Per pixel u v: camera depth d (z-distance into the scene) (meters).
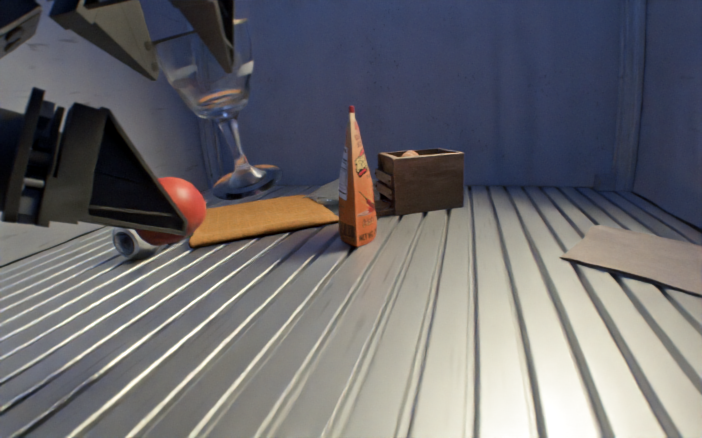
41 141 0.165
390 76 0.824
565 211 0.603
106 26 0.199
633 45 0.623
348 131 0.471
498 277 0.387
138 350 0.285
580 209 0.626
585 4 0.656
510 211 0.625
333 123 0.902
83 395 0.226
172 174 0.894
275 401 0.230
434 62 0.787
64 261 0.502
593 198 0.675
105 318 0.341
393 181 0.623
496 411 0.208
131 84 0.739
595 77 0.697
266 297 0.376
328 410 0.221
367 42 0.815
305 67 0.878
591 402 0.215
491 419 0.202
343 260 0.479
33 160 0.148
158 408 0.221
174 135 0.892
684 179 0.510
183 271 0.462
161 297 0.382
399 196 0.632
